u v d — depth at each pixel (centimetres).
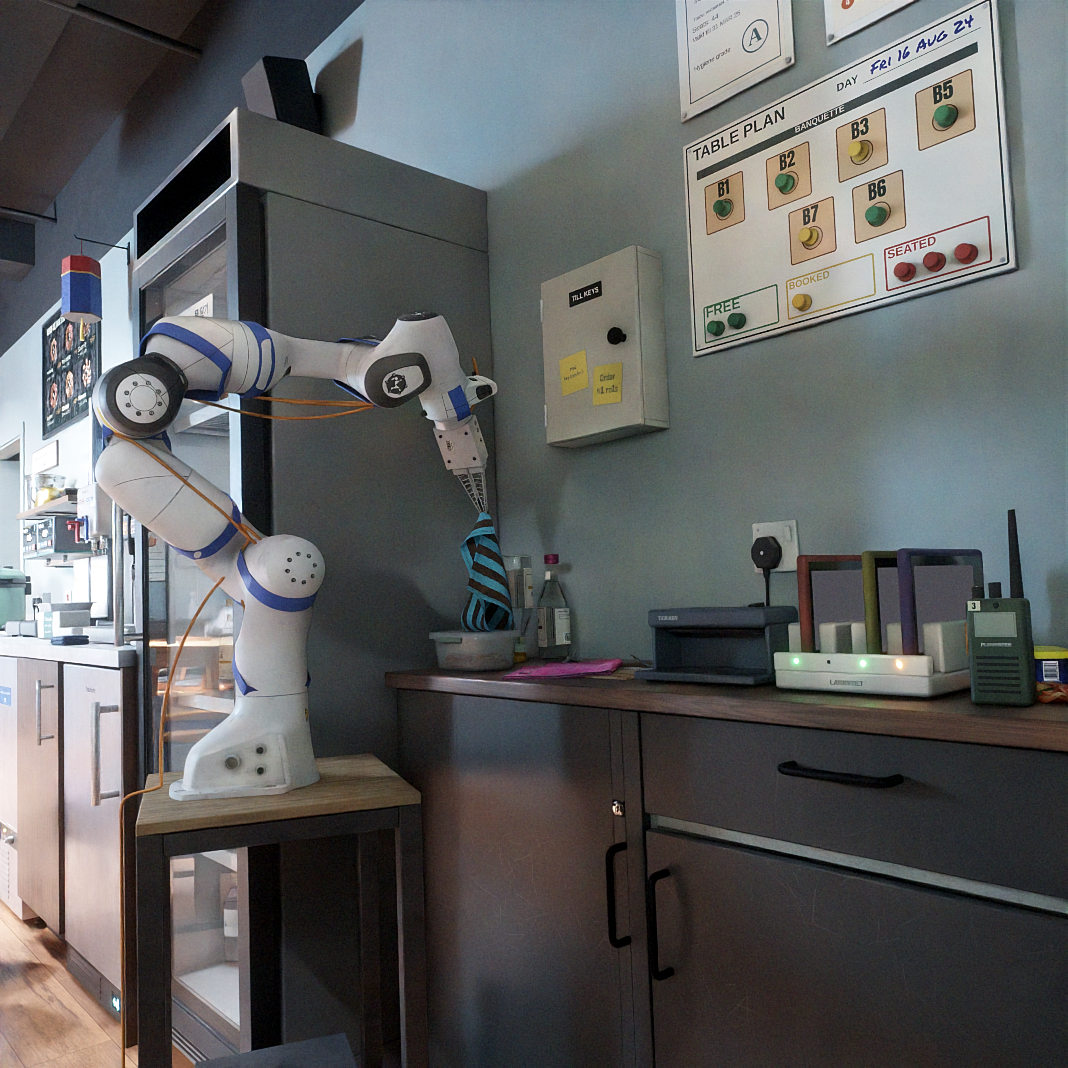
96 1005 228.6
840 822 102.0
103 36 365.0
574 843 133.8
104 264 436.9
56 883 249.9
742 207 159.1
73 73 389.4
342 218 187.4
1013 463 126.1
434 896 160.0
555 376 184.5
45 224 520.9
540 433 199.9
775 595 154.5
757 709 107.8
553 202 197.7
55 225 504.6
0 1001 233.0
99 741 212.3
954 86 131.7
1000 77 126.9
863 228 142.0
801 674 111.9
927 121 134.6
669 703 117.9
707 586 165.3
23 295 558.3
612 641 182.9
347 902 177.3
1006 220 126.1
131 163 409.0
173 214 197.7
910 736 94.0
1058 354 122.0
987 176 128.1
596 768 130.7
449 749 157.3
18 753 284.2
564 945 135.2
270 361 137.3
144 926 118.0
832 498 146.8
